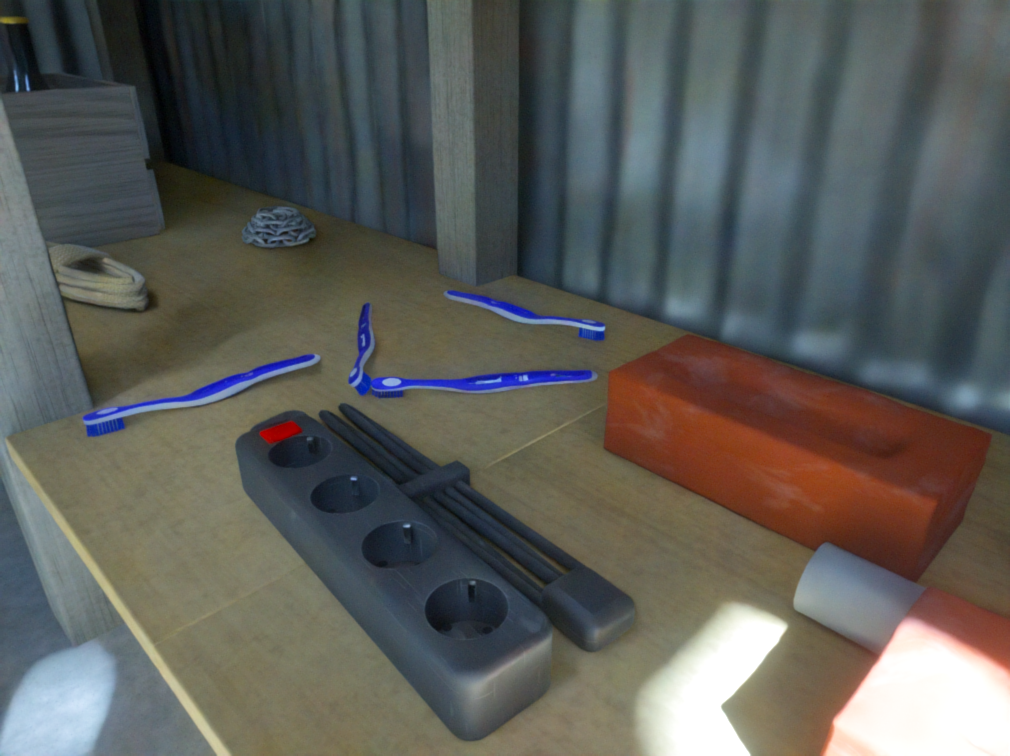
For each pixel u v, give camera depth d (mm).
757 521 456
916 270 628
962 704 263
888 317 653
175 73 1556
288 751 317
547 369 657
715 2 678
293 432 472
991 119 564
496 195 829
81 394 581
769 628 381
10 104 881
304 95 1222
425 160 1057
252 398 607
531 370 655
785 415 470
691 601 398
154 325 749
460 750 318
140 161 1003
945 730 253
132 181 1004
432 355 683
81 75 1588
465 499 465
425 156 1055
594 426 566
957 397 633
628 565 424
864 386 689
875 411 457
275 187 1398
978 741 258
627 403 503
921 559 401
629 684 349
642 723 330
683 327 825
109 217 998
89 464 519
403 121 1072
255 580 413
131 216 1018
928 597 311
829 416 468
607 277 875
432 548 393
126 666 631
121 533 450
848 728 255
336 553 374
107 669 628
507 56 774
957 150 580
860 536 409
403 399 606
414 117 1034
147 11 1551
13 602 699
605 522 460
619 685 348
